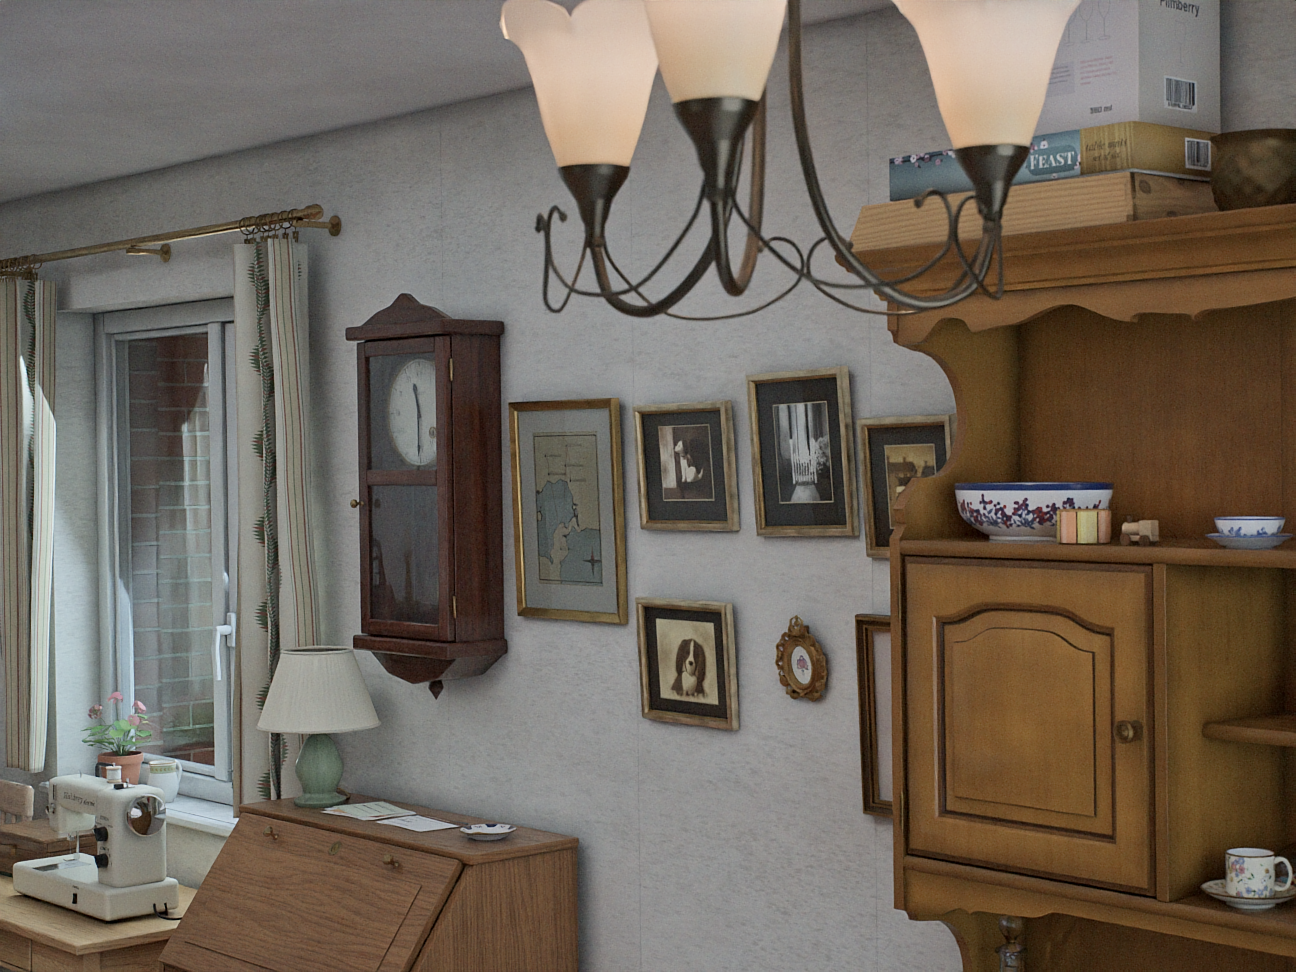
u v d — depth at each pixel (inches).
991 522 111.97
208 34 134.02
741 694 139.38
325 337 175.41
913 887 113.84
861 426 129.36
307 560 172.49
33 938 175.35
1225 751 104.82
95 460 215.89
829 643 133.35
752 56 51.76
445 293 162.86
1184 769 102.50
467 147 160.39
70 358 214.04
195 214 190.74
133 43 136.64
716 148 52.35
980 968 118.49
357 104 161.15
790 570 135.78
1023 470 120.58
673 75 52.14
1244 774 105.93
